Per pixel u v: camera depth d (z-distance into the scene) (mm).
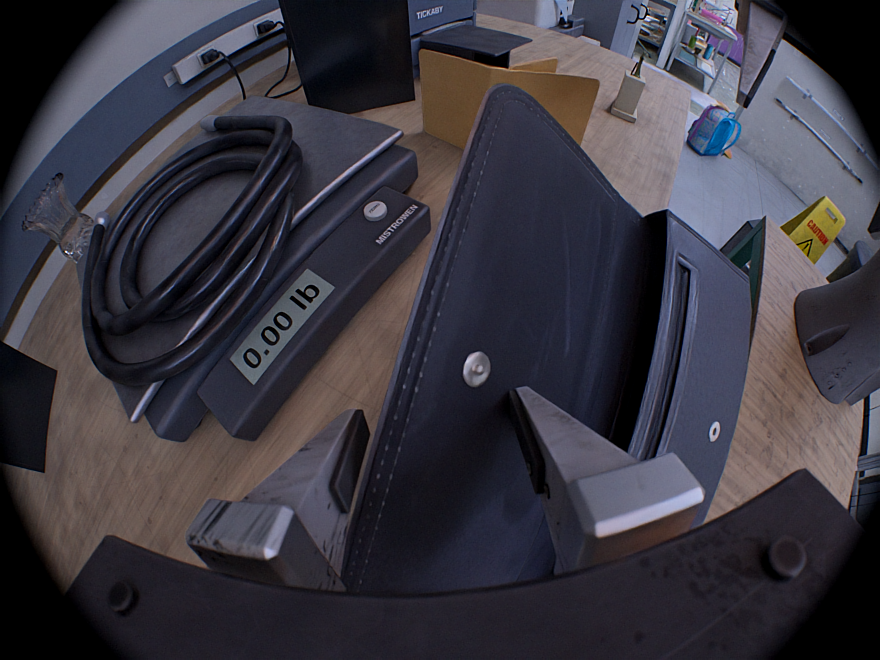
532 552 114
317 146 258
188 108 403
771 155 1730
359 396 228
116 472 192
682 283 131
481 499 92
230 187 243
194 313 191
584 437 61
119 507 178
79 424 206
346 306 223
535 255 97
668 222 123
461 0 349
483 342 87
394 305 256
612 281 128
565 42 528
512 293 92
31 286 258
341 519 67
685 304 125
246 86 478
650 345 136
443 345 80
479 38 360
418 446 77
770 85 1268
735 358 129
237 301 181
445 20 362
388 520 74
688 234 126
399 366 75
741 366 130
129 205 231
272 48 459
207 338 172
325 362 238
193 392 188
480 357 86
